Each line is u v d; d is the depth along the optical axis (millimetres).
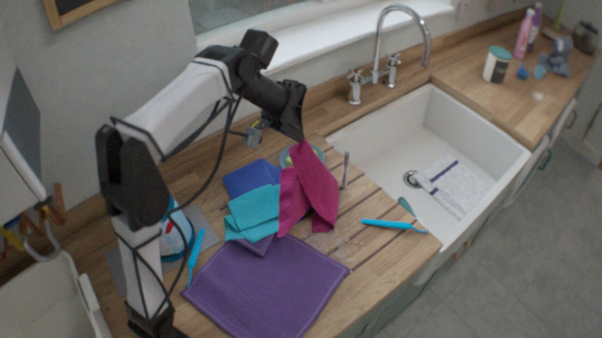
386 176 1218
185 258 496
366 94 1163
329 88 1111
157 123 406
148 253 464
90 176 766
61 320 614
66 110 629
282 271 725
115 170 411
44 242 739
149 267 447
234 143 1001
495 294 1505
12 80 428
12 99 412
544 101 1147
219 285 697
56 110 612
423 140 1342
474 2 1379
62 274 626
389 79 1173
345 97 1153
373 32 1056
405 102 1205
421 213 1100
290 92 634
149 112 412
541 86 1224
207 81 468
